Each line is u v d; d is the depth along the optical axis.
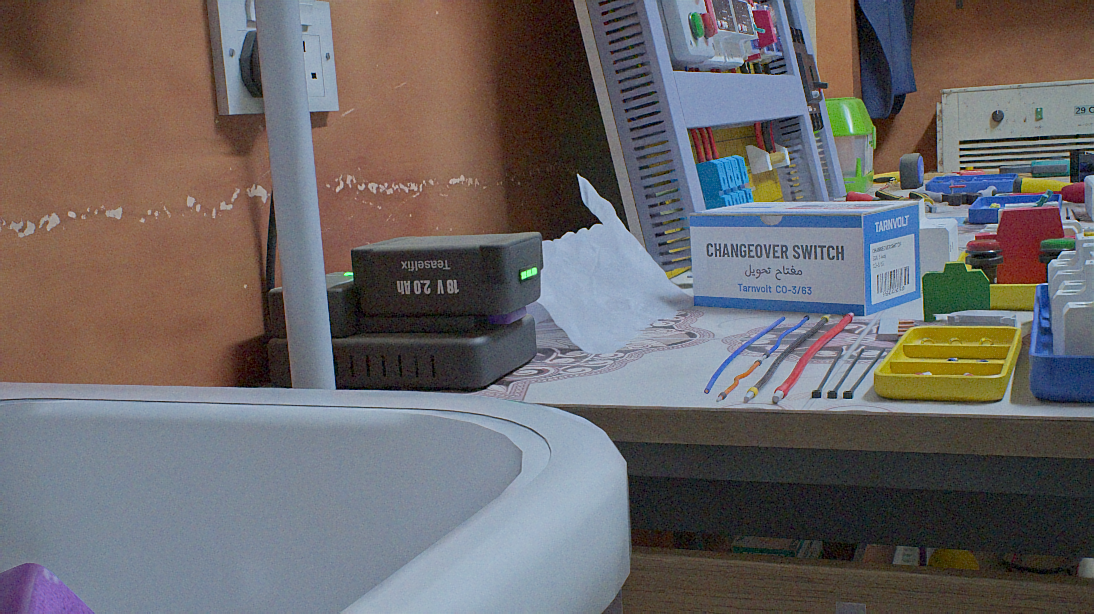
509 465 0.389
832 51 3.607
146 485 0.470
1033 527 0.967
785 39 1.867
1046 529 0.963
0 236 0.699
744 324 1.030
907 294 1.083
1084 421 0.674
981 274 0.967
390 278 0.866
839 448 0.726
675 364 0.886
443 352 0.839
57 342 0.738
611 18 1.252
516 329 0.893
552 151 1.462
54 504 0.485
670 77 1.264
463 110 1.244
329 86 0.998
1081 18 3.702
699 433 0.757
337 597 0.433
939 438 0.703
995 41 3.800
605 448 0.376
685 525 1.075
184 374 0.845
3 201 0.701
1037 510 0.963
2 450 0.495
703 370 0.859
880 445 0.716
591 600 0.332
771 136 1.833
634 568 0.814
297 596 0.439
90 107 0.764
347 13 1.042
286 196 0.650
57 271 0.738
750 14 1.620
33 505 0.488
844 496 1.019
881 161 3.984
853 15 3.623
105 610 0.470
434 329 0.869
